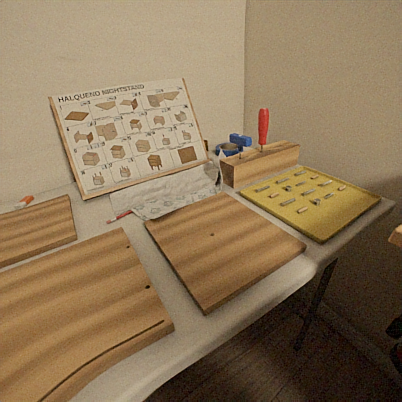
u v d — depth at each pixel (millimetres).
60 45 605
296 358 888
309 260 398
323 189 598
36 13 578
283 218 491
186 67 815
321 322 1008
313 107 743
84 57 637
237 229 460
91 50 639
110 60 675
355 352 903
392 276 701
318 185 618
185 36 760
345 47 608
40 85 614
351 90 622
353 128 653
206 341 293
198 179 703
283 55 764
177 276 388
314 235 433
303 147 836
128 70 716
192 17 745
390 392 838
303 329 824
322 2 634
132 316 305
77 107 623
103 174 655
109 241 445
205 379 849
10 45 575
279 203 554
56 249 465
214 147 965
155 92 728
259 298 342
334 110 684
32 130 645
